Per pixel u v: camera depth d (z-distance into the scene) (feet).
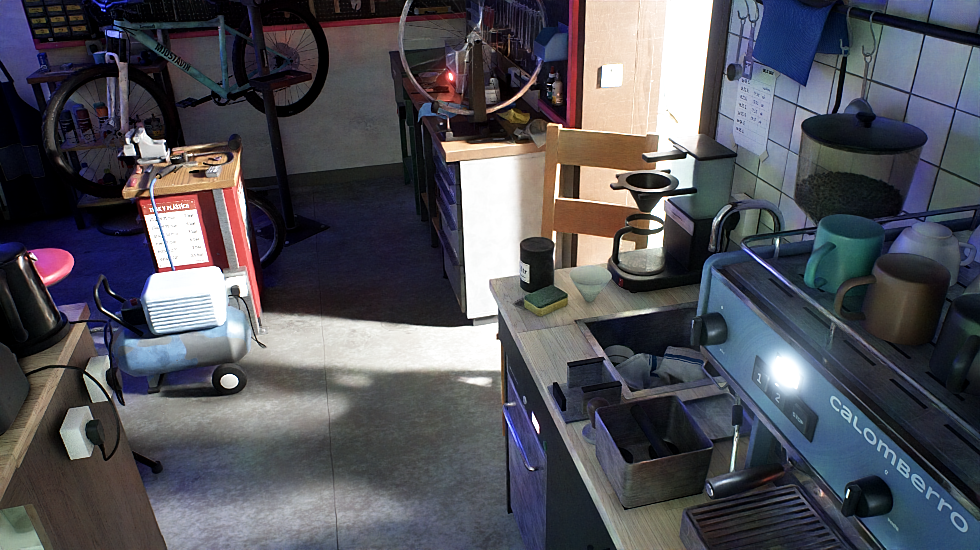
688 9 14.704
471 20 14.844
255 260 11.492
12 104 13.968
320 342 10.731
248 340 9.755
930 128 3.972
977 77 3.635
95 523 5.421
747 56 5.300
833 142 3.680
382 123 16.098
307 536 7.518
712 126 6.212
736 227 5.838
